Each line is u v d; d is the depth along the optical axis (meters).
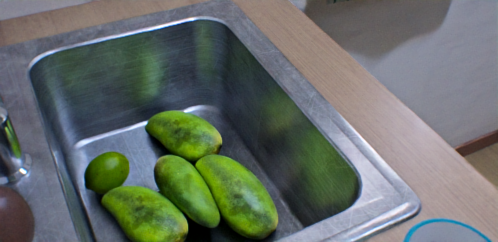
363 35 1.207
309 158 0.664
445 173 0.579
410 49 1.329
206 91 0.891
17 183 0.543
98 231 0.708
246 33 0.775
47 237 0.495
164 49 0.812
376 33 1.225
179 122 0.794
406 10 1.224
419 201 0.543
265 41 0.758
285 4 0.849
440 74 1.472
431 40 1.348
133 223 0.662
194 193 0.669
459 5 1.311
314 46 0.759
